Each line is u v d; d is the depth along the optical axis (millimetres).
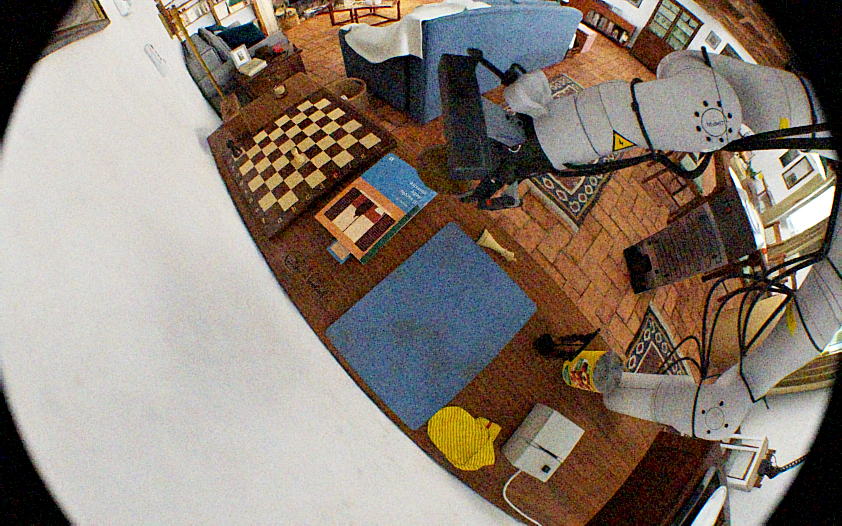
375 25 2185
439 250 476
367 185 484
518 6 990
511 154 243
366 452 233
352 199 475
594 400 394
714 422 118
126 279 93
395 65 1191
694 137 90
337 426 236
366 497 157
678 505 169
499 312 444
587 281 1293
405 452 314
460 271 465
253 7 1744
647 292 1275
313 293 414
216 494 60
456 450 363
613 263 1330
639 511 270
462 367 416
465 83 164
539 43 1408
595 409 388
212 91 1174
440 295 452
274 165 514
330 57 1933
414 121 1609
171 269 156
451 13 833
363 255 443
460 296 452
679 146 110
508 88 181
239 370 167
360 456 216
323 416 230
